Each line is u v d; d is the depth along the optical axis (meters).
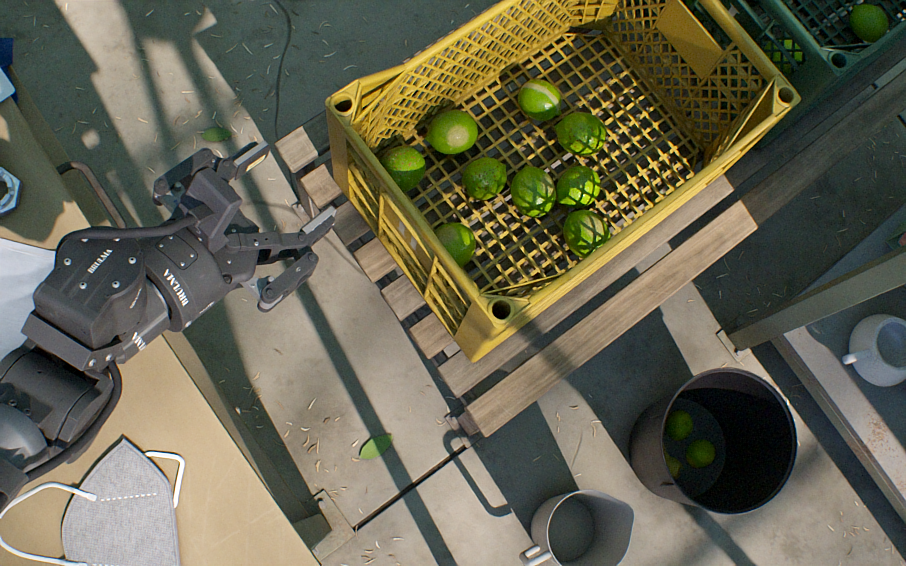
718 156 1.242
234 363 1.702
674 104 1.483
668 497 1.625
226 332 1.713
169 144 1.788
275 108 1.824
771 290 1.826
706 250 1.462
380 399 1.710
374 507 1.664
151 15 1.849
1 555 0.793
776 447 1.543
